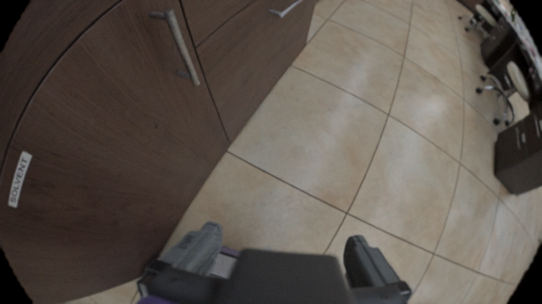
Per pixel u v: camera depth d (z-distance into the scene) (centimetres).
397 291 6.3
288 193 83.5
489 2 87.1
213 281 7.1
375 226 79.8
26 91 9.5
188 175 57.6
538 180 49.5
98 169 24.9
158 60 26.0
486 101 108.3
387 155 89.9
